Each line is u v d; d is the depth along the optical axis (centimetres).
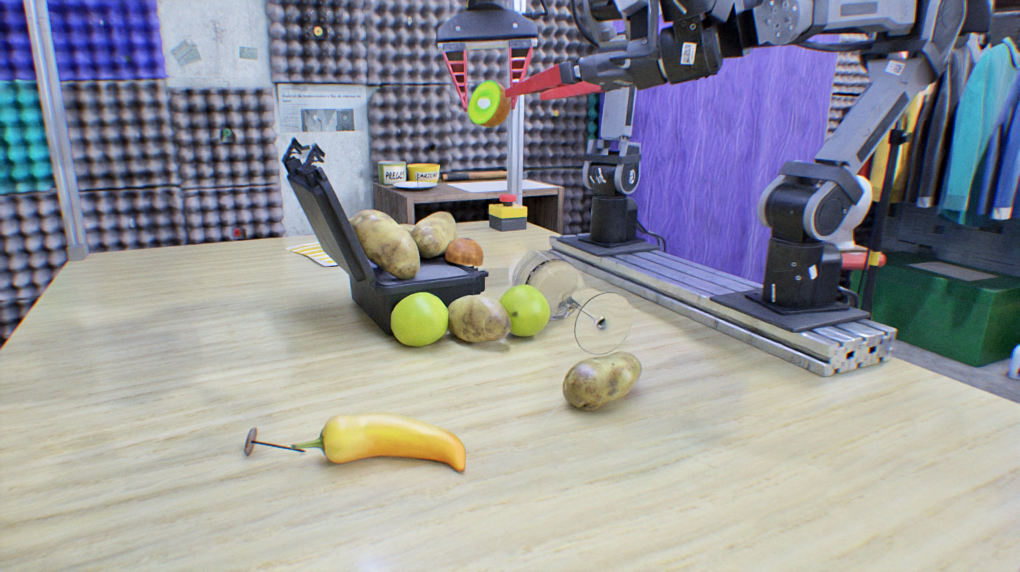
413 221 182.9
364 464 52.8
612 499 48.3
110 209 182.9
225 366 72.0
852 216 233.1
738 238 283.6
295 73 194.9
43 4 108.4
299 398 64.4
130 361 73.1
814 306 78.0
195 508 46.7
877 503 47.6
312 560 41.6
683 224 266.6
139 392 65.3
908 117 267.7
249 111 192.0
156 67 178.2
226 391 65.8
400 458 53.7
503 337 75.8
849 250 237.3
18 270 176.3
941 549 42.5
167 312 90.2
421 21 206.7
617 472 51.9
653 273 96.8
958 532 44.2
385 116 210.7
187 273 110.6
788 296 77.1
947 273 280.4
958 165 245.8
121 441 55.8
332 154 209.0
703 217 271.4
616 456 54.2
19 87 165.3
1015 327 267.6
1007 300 258.7
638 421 60.2
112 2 168.2
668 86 245.0
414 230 88.4
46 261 179.1
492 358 74.8
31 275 179.2
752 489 49.5
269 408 62.2
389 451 52.6
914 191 269.2
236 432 57.6
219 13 183.6
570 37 233.5
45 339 79.5
